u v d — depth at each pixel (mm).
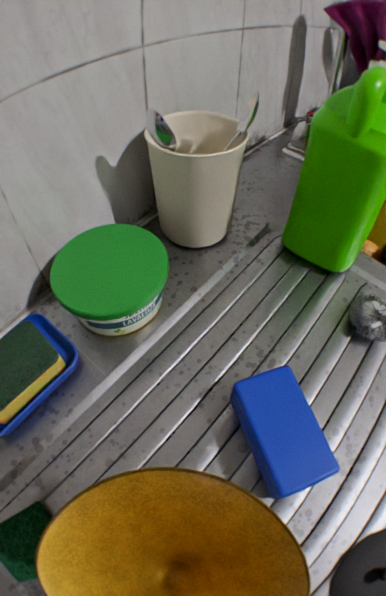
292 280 409
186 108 417
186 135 403
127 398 319
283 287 403
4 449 280
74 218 377
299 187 362
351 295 401
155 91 358
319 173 327
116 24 255
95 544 122
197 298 395
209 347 357
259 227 467
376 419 307
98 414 311
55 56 234
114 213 428
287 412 272
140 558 139
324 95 757
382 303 364
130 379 334
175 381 334
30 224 330
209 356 351
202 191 354
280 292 398
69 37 228
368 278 416
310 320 375
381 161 274
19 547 214
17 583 186
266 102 565
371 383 329
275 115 620
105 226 376
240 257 435
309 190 350
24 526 230
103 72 288
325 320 378
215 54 390
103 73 289
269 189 523
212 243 433
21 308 382
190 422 309
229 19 359
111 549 127
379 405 316
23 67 216
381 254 580
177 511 134
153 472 128
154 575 144
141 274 333
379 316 346
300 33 501
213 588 130
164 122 286
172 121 380
